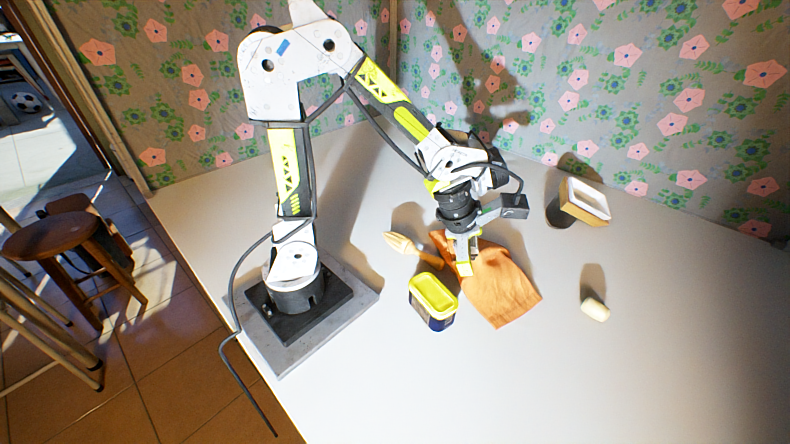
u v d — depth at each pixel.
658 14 0.685
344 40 0.300
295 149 0.354
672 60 0.701
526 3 0.854
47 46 1.787
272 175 0.925
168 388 1.115
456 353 0.490
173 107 0.799
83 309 1.221
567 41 0.826
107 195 2.093
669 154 0.779
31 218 1.879
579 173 0.954
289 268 0.463
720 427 0.412
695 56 0.673
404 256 0.661
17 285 1.110
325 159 1.014
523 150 1.049
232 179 0.902
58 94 2.011
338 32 0.295
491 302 0.560
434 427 0.407
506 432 0.404
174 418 1.039
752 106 0.647
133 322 1.326
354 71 0.315
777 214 0.691
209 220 0.747
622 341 0.511
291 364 0.457
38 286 1.468
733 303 0.577
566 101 0.891
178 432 1.007
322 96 1.107
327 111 1.150
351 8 1.040
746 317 0.553
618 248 0.694
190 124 0.844
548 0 0.815
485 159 0.430
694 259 0.670
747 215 0.726
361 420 0.412
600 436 0.402
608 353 0.494
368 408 0.424
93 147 2.250
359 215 0.774
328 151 1.062
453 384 0.451
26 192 2.107
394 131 1.217
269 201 0.816
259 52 0.288
